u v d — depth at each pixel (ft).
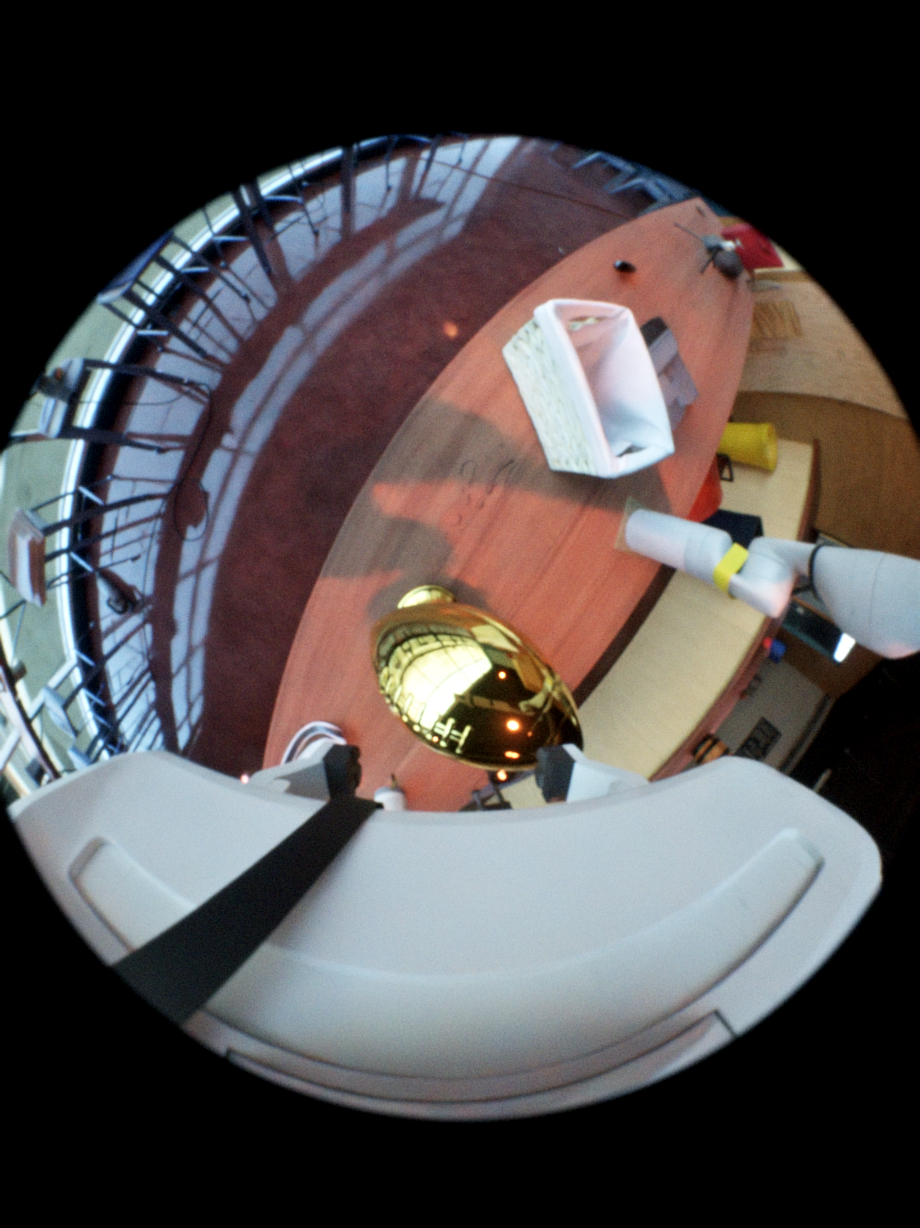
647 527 1.387
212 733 4.989
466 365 0.925
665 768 5.108
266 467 3.271
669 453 0.907
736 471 5.436
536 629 1.740
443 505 1.234
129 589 2.907
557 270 0.636
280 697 1.425
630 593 1.869
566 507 1.410
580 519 1.468
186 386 1.871
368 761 1.876
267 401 2.734
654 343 0.850
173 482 2.629
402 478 1.122
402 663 0.809
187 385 1.841
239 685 4.745
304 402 2.979
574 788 0.279
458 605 0.943
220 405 2.405
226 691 4.690
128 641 3.242
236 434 2.795
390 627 0.923
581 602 1.754
